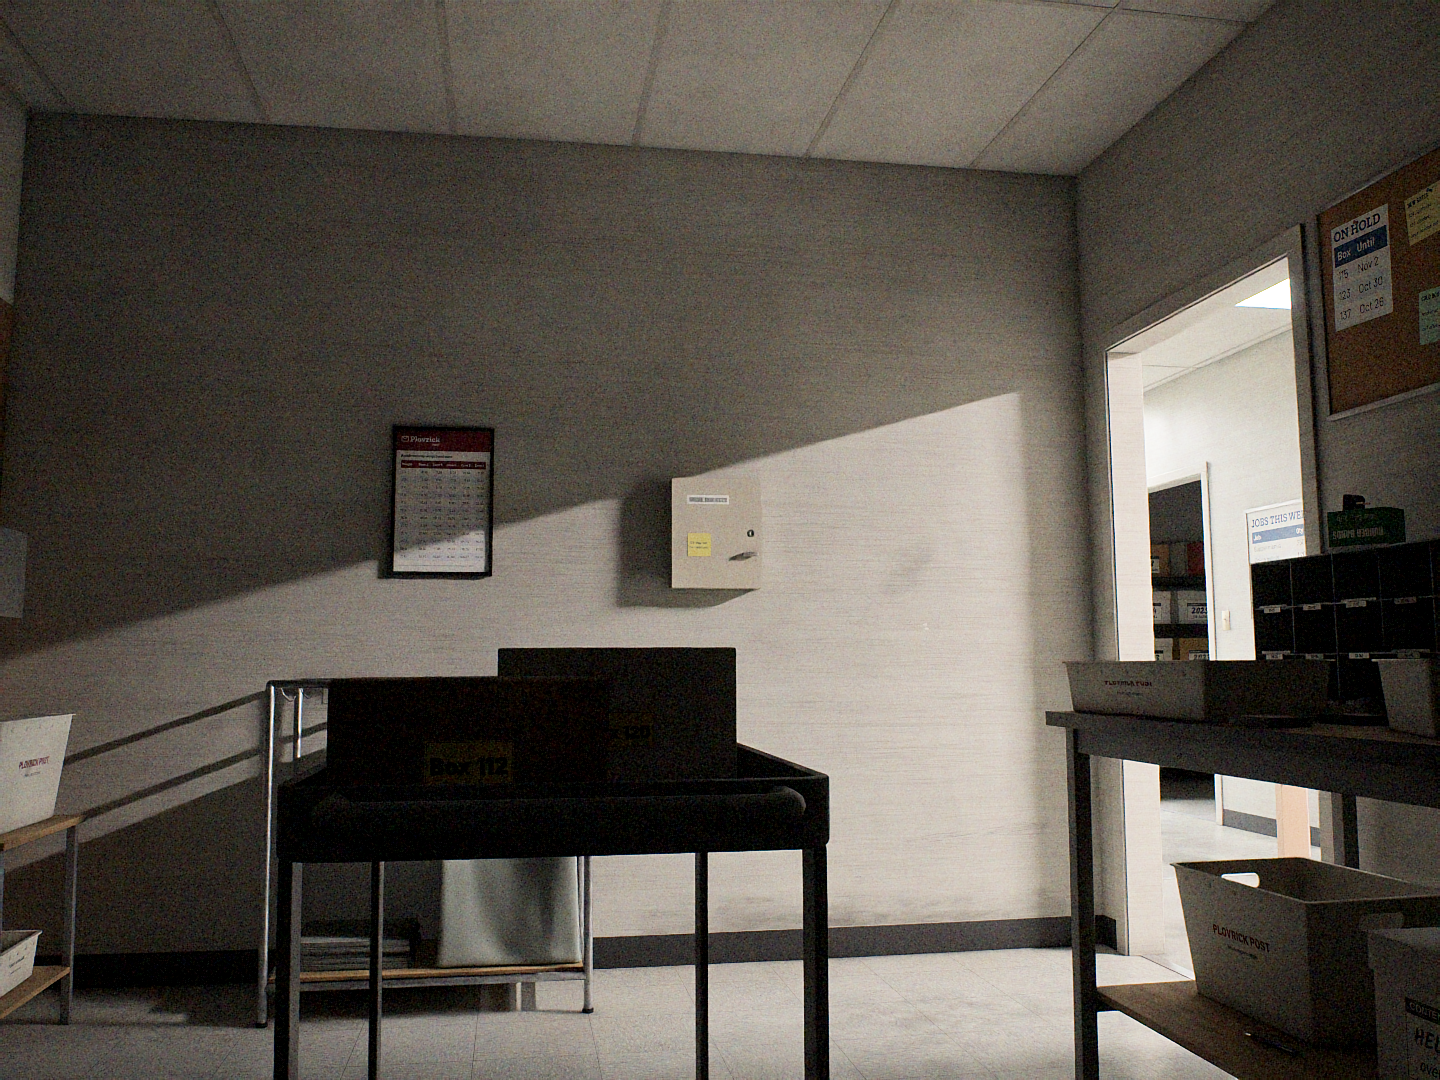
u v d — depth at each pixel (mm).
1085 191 4270
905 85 3659
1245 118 3315
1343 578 2546
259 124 3884
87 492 3678
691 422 4018
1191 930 2596
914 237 4223
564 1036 3093
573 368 3971
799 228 4155
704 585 3884
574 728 1031
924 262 4219
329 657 3746
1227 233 3400
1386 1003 2030
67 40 3339
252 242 3841
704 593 3964
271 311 3828
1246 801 6703
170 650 3670
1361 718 2026
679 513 3896
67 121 3784
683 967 3797
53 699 3599
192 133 3846
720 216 4112
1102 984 3552
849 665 4020
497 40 3379
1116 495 4051
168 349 3763
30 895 3530
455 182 3972
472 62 3503
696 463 4006
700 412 4027
